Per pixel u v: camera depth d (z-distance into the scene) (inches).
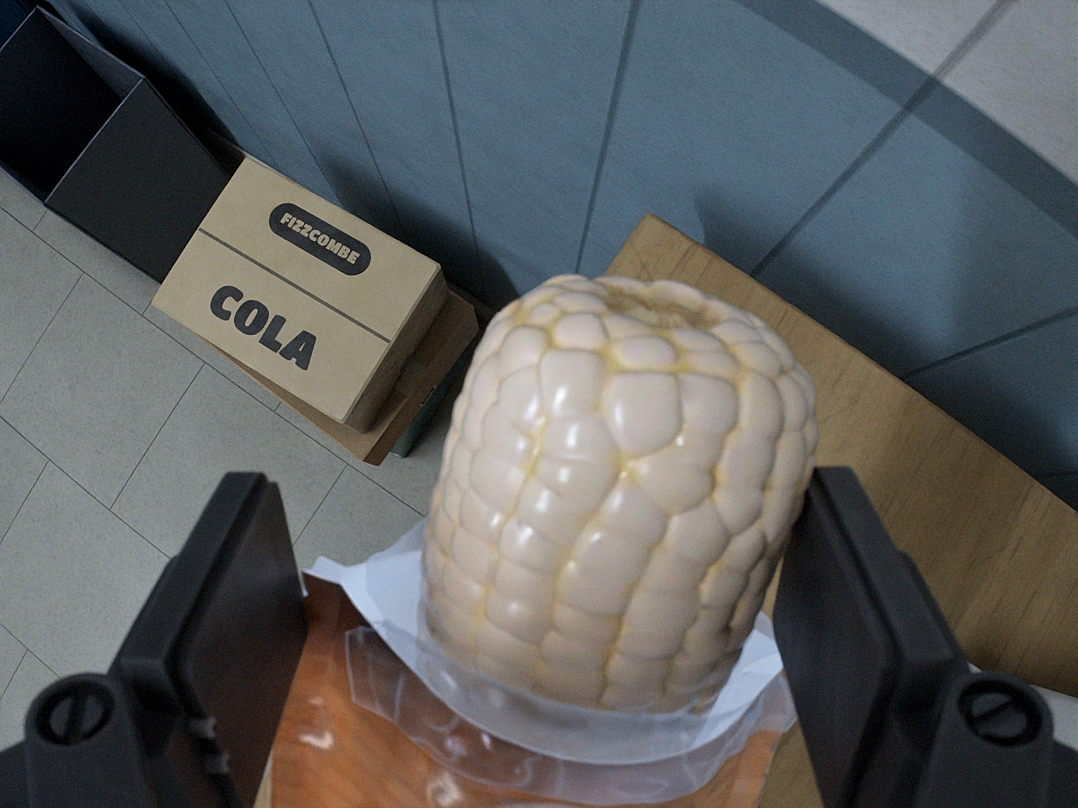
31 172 48.32
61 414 52.76
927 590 3.87
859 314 21.15
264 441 52.55
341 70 27.88
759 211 19.65
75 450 52.46
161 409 52.81
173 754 3.19
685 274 18.26
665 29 15.23
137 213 46.28
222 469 52.32
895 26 11.39
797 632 4.39
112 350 53.31
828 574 3.90
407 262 35.26
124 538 51.74
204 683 3.41
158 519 51.90
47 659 50.67
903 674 3.12
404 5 20.59
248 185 35.73
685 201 21.68
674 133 18.77
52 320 53.59
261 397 52.90
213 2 28.55
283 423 52.69
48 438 52.56
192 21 32.22
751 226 20.63
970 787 2.60
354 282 35.15
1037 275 14.47
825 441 17.80
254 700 4.01
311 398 34.53
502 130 24.69
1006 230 13.98
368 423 38.74
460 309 40.16
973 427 22.56
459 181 31.75
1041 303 15.16
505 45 19.61
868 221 16.93
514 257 37.01
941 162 13.59
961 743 2.78
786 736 17.00
